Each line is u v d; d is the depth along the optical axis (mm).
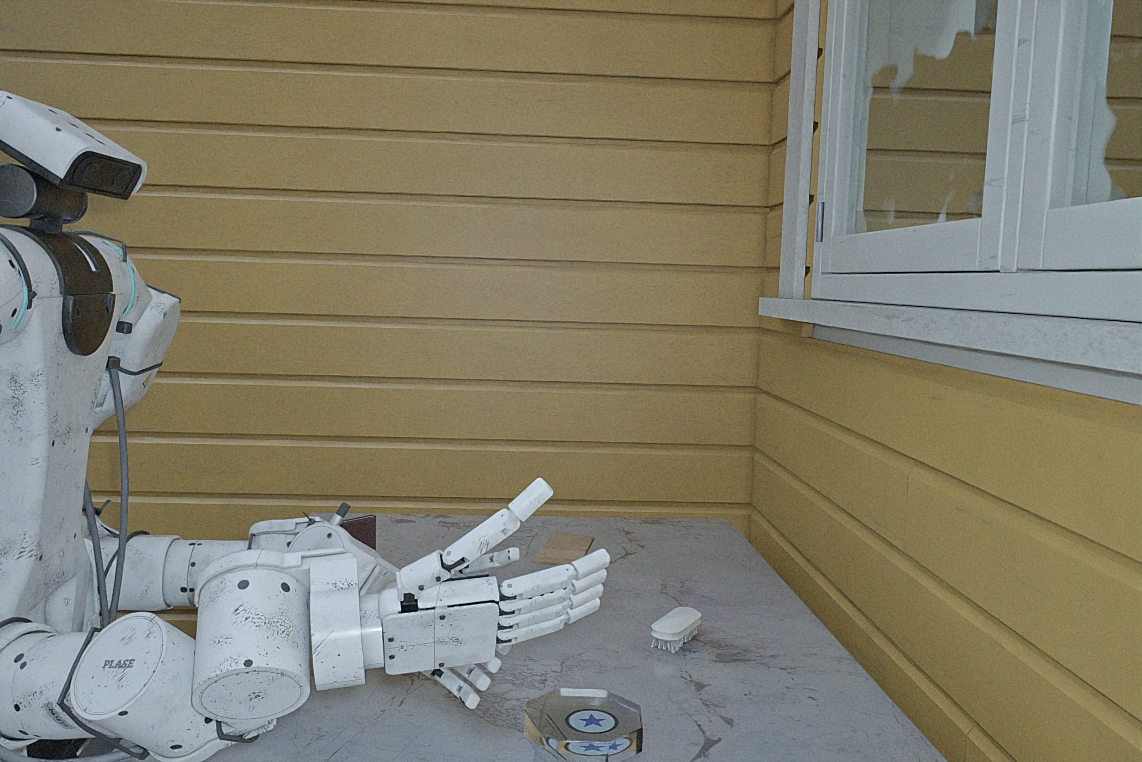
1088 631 862
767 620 1303
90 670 655
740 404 2072
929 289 1239
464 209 1999
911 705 1236
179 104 1948
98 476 2020
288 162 1971
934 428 1189
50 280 815
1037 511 951
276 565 676
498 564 1011
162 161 1959
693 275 2038
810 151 1722
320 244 1992
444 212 1998
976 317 980
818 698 1061
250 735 681
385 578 1040
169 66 1941
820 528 1619
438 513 2065
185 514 2038
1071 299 921
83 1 1918
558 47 1974
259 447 2030
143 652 648
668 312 2043
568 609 741
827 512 1585
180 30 1933
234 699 640
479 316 2024
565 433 2060
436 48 1962
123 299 986
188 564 1074
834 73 1642
